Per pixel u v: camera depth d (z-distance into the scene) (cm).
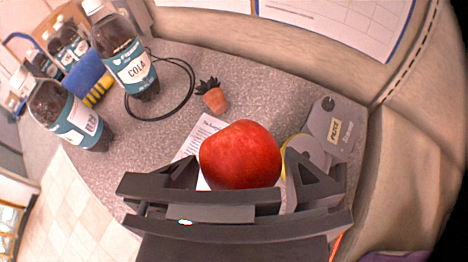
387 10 8.8
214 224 6.4
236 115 29.1
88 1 17.2
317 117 21.4
